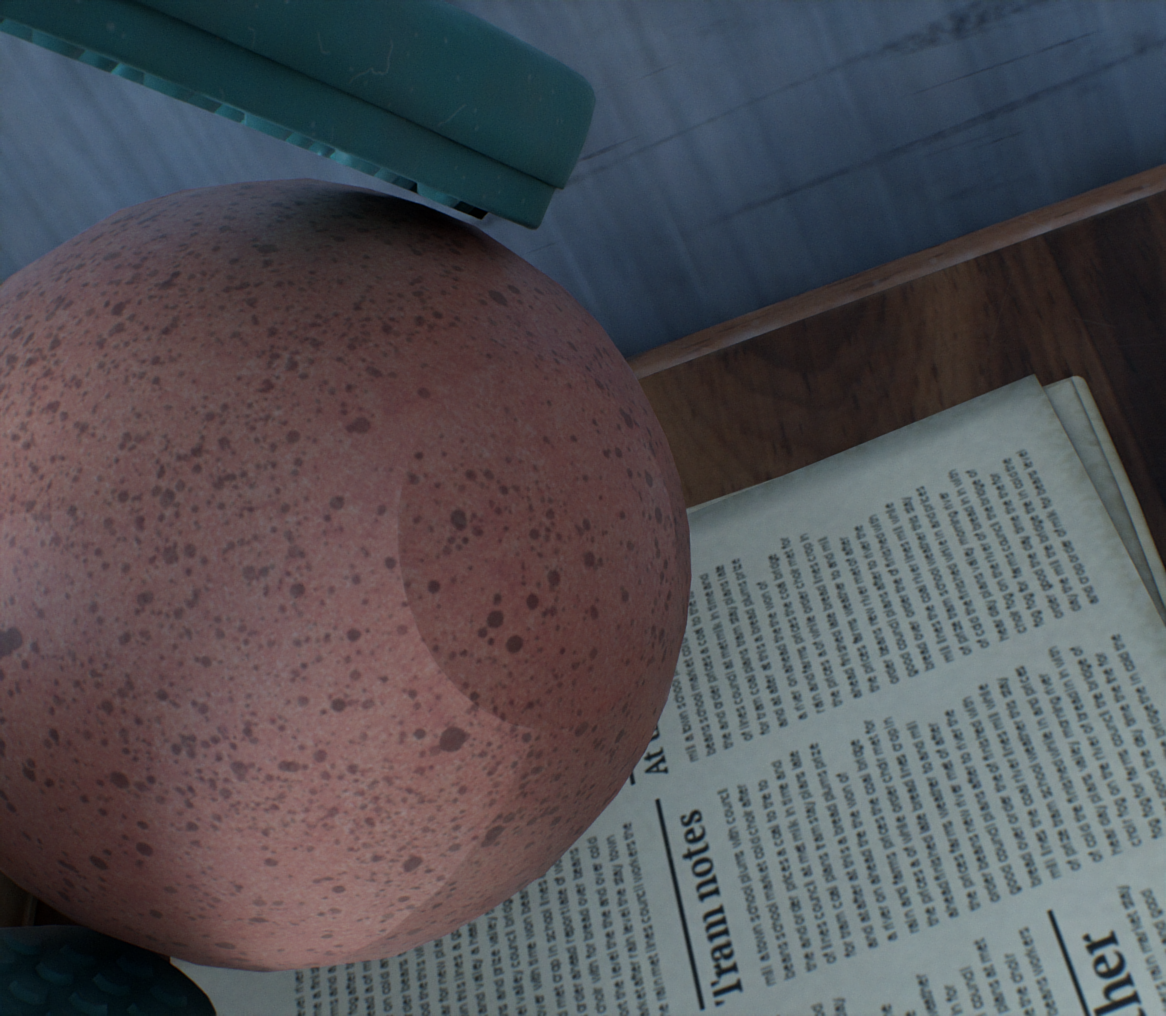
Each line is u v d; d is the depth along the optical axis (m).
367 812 0.116
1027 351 0.416
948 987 0.293
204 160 0.463
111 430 0.115
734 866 0.326
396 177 0.121
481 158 0.121
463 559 0.113
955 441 0.376
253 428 0.113
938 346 0.429
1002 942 0.294
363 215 0.127
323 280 0.119
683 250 0.491
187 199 0.130
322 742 0.113
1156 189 0.437
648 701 0.128
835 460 0.386
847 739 0.336
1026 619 0.338
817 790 0.331
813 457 0.420
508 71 0.119
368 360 0.115
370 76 0.110
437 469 0.114
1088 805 0.305
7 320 0.126
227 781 0.114
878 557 0.363
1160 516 0.368
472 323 0.120
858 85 0.460
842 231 0.489
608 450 0.122
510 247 0.487
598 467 0.120
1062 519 0.350
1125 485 0.351
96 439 0.115
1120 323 0.410
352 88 0.109
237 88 0.103
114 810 0.117
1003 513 0.357
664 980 0.316
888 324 0.441
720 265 0.495
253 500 0.112
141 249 0.124
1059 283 0.427
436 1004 0.331
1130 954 0.283
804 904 0.315
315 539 0.111
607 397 0.124
